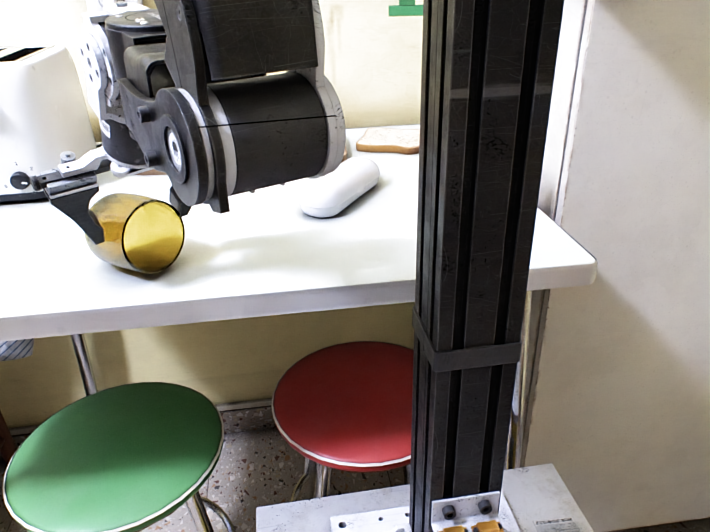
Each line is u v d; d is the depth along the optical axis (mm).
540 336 888
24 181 793
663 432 1010
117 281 617
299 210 777
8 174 797
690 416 1001
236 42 265
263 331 1344
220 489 1303
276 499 1275
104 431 833
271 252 669
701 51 712
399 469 1340
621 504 1082
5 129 772
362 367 947
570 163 755
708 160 781
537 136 345
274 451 1398
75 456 792
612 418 977
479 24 319
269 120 288
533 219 370
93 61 439
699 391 977
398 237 696
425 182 400
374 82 1125
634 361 926
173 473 762
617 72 709
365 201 800
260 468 1353
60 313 566
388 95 1140
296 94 299
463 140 338
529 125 342
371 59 1105
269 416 1445
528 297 693
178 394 900
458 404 433
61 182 507
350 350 988
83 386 1343
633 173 774
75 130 887
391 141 1006
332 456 787
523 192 360
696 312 898
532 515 667
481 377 422
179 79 285
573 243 671
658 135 754
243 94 287
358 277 612
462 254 383
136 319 580
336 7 1056
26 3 987
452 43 313
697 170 786
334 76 1110
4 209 804
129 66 342
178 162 295
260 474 1337
